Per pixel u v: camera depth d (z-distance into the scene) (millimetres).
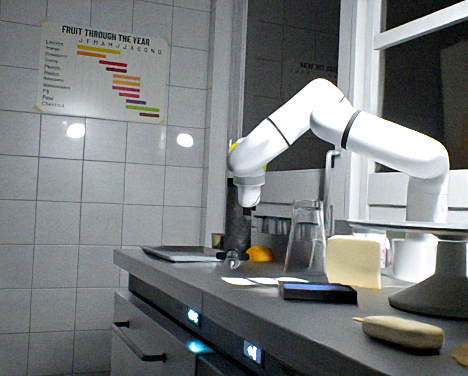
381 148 1137
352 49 2008
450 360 569
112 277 2865
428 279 858
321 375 608
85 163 2820
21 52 2713
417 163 1110
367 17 1998
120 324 1375
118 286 2876
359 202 1985
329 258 1086
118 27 2886
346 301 886
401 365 544
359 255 1060
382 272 1305
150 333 1209
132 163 2907
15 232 2696
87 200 2822
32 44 2731
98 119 2845
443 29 1708
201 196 3045
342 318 756
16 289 2696
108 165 2862
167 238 2973
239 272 1189
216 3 3000
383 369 527
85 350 2813
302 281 1028
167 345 1098
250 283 1031
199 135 3043
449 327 729
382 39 1917
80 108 2812
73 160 2798
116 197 2876
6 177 2683
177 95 3000
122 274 2884
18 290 2699
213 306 895
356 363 554
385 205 1876
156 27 2960
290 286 922
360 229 1378
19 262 2702
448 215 1620
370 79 1964
